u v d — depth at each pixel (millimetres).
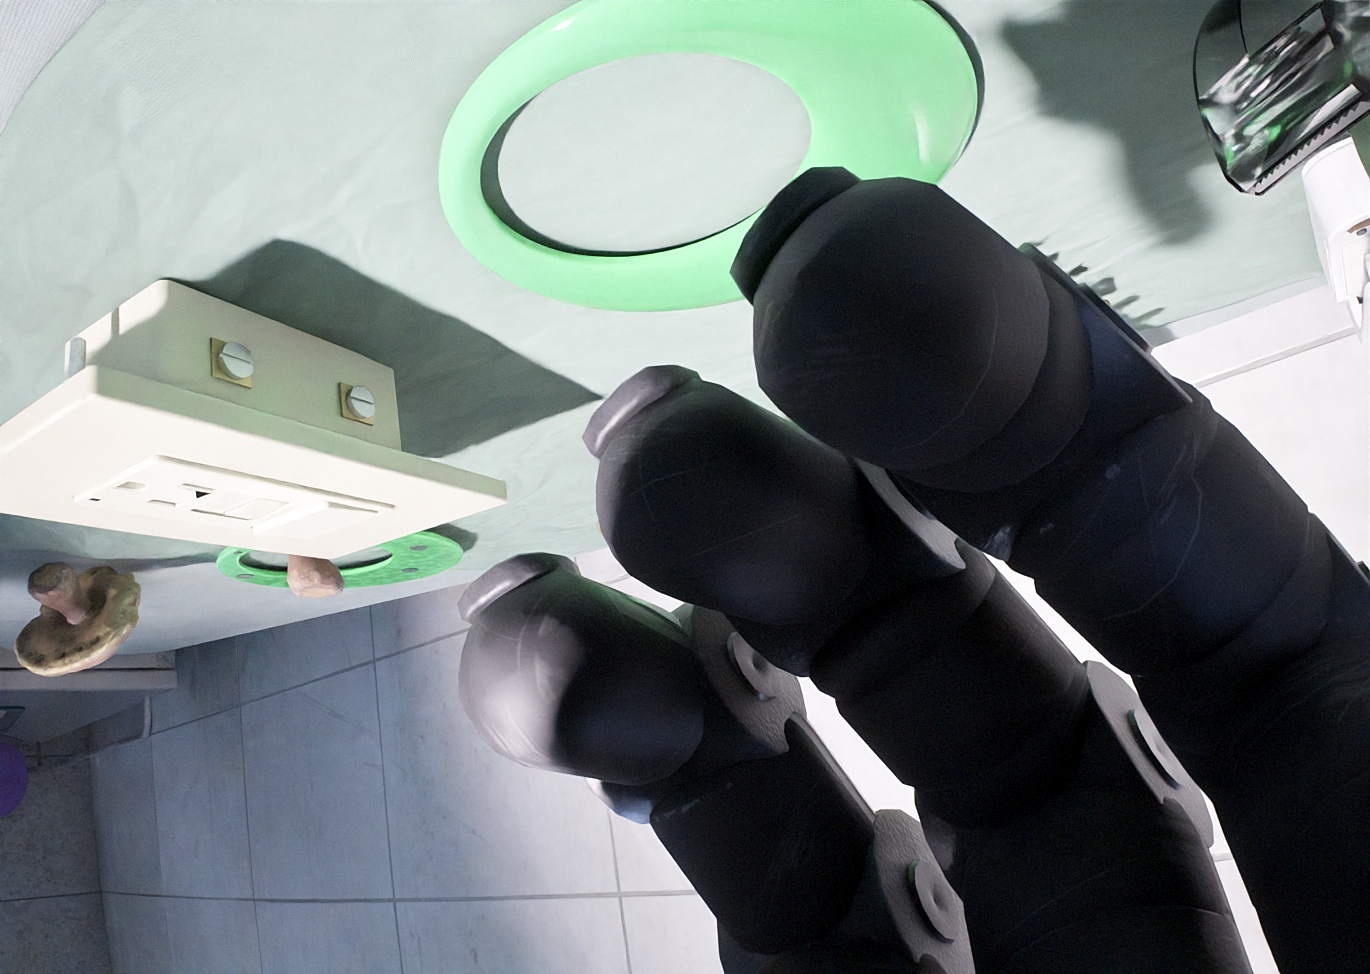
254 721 894
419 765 708
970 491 57
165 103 141
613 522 61
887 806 449
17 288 179
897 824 81
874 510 66
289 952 822
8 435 167
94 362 197
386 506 237
